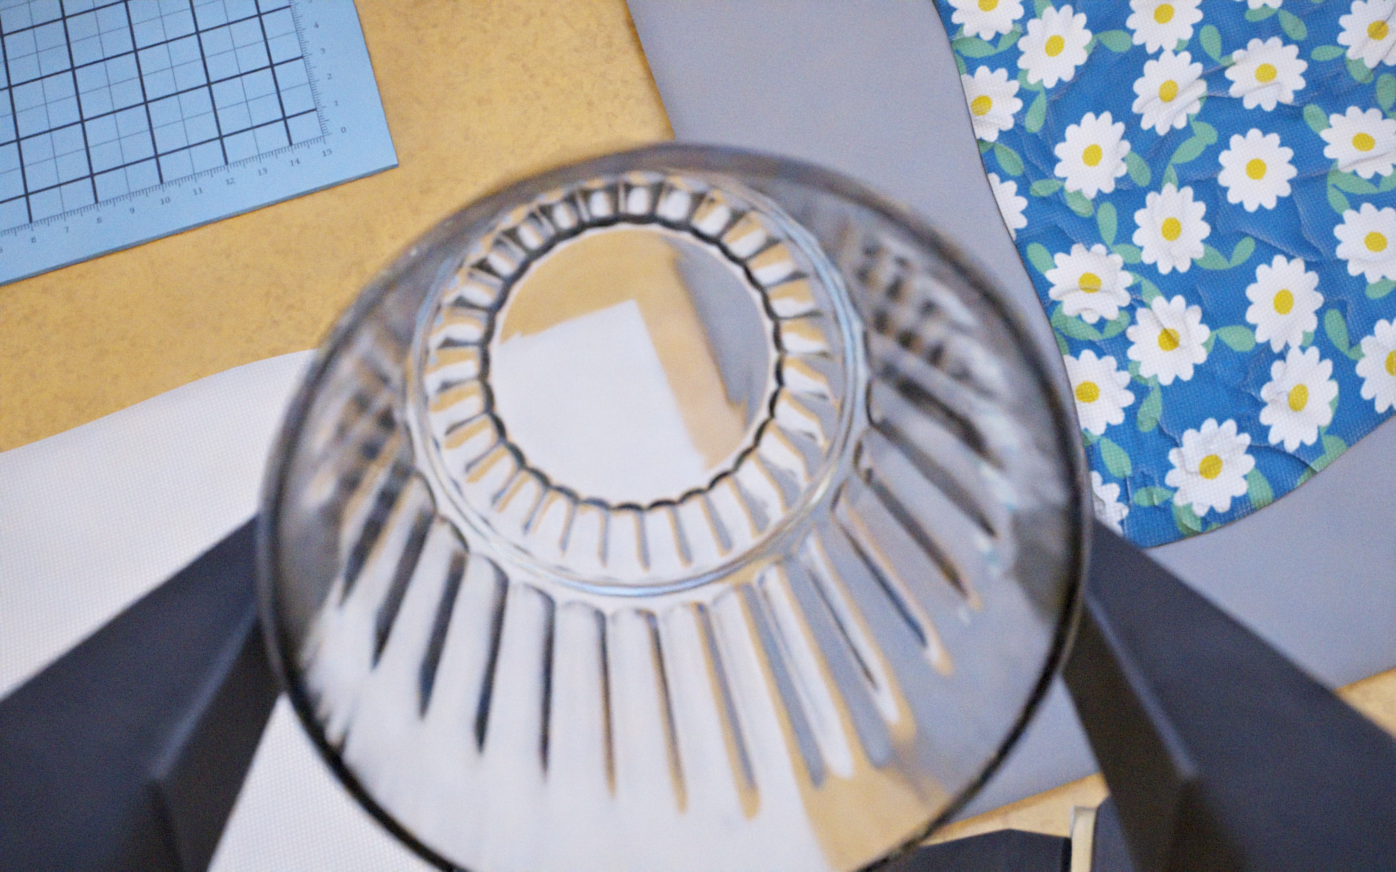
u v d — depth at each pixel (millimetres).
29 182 463
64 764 89
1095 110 446
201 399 434
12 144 468
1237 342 415
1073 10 460
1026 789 375
